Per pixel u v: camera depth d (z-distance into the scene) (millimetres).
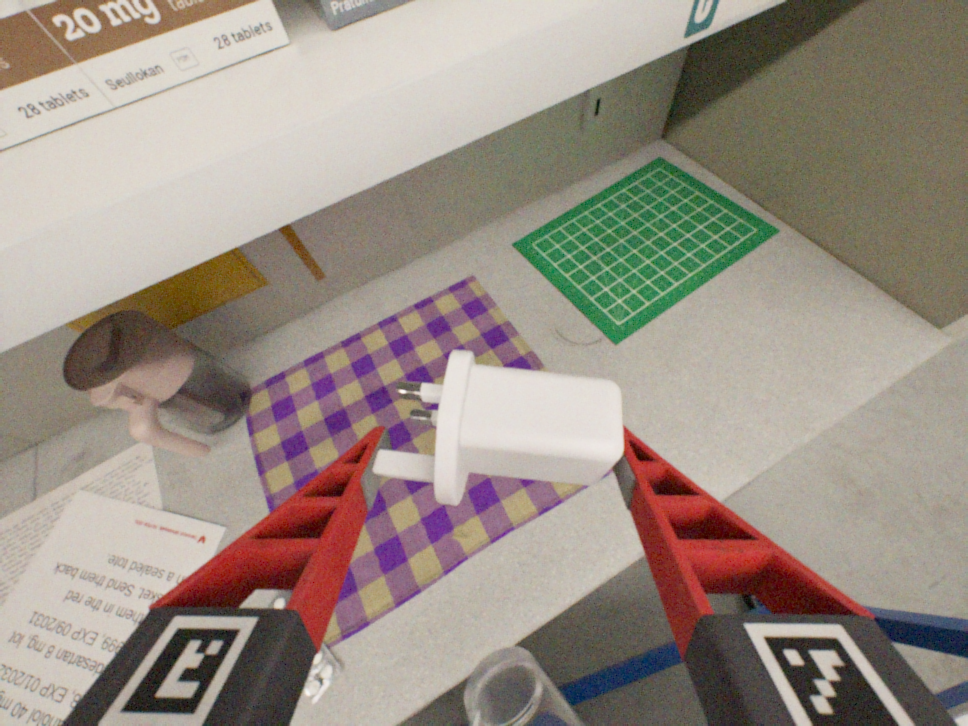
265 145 160
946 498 1148
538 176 577
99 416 502
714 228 539
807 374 431
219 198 166
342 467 121
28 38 165
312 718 334
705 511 103
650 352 463
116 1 169
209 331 497
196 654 73
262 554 95
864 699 63
